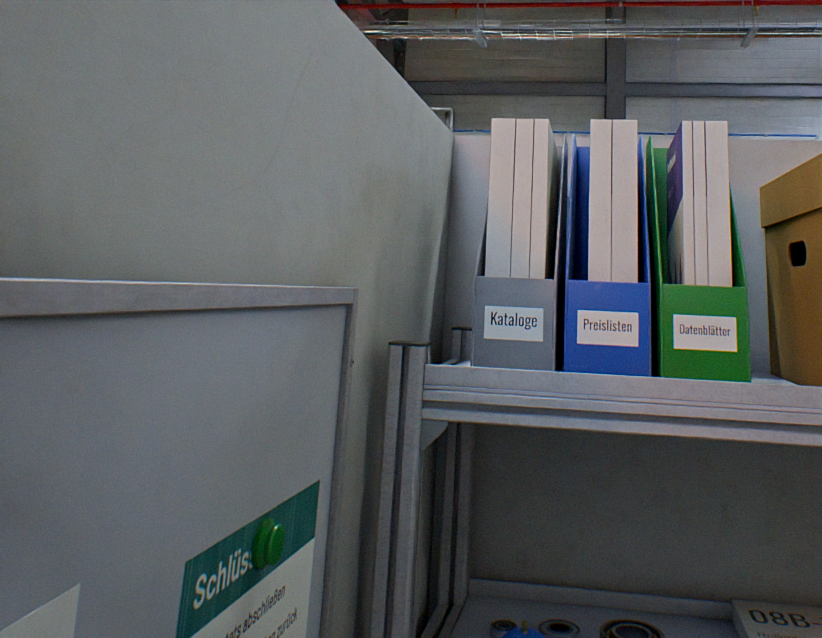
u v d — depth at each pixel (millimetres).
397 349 788
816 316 857
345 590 726
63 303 310
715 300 826
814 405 729
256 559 494
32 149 319
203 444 434
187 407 416
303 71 611
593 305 842
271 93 552
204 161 459
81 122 349
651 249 976
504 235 898
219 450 452
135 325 369
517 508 1103
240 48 503
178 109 430
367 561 795
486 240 900
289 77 583
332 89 677
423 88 8170
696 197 879
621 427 747
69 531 324
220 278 480
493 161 920
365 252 778
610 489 1093
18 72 311
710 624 1008
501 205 906
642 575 1062
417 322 1006
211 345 442
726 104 7706
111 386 351
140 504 374
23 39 314
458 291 1188
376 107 812
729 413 737
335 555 638
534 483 1108
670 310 830
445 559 1059
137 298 360
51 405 313
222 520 457
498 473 1118
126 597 364
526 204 903
